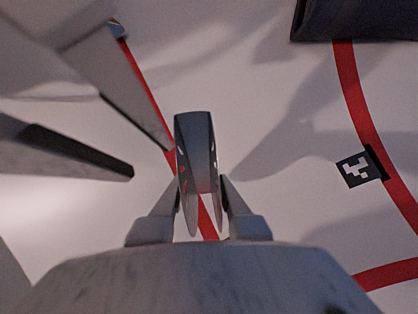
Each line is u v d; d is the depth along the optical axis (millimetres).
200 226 251
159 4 232
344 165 285
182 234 247
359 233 292
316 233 282
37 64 215
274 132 265
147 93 232
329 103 277
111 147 227
